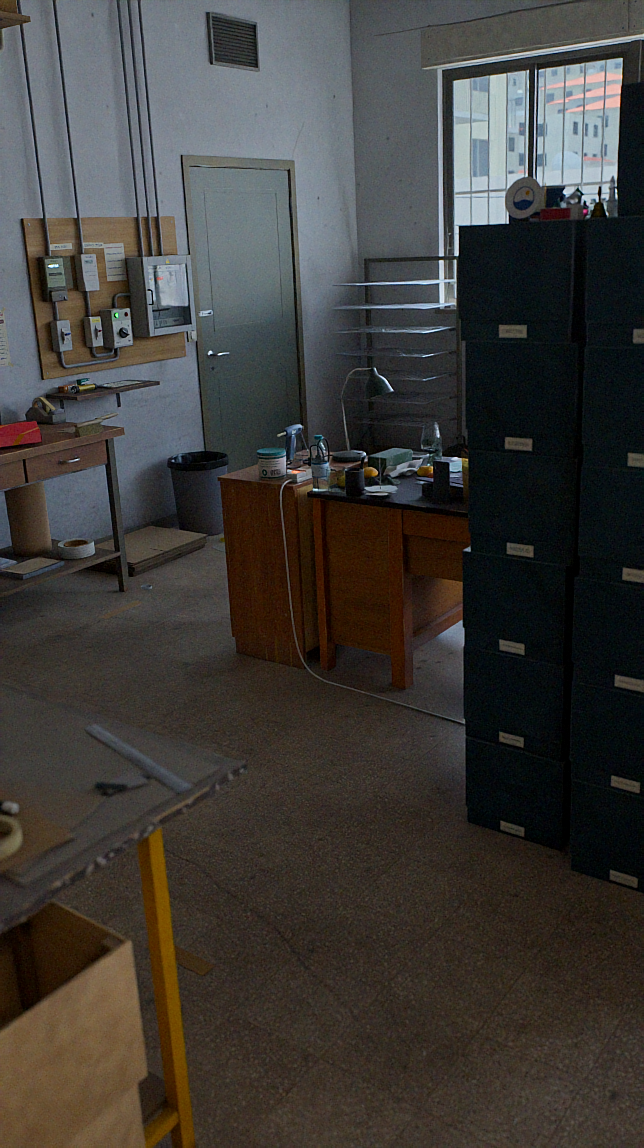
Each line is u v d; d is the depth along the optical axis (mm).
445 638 4521
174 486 6248
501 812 3012
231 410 6829
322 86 7103
